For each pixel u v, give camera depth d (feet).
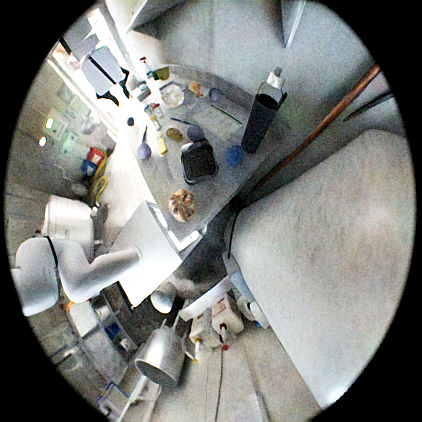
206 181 1.031
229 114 1.171
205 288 3.479
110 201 4.279
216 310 2.403
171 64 1.359
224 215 3.907
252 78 0.769
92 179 4.478
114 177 4.521
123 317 3.115
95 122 2.719
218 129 1.125
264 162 1.716
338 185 0.185
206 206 0.991
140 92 1.296
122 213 4.116
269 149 1.073
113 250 1.180
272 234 0.594
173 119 1.192
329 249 0.172
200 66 1.086
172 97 1.097
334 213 0.184
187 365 1.478
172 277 3.587
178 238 0.954
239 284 1.201
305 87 0.393
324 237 0.207
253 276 0.745
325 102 0.318
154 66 1.771
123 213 4.113
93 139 3.556
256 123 0.670
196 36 0.572
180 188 1.032
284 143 1.087
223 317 2.004
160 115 1.168
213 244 3.754
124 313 3.177
